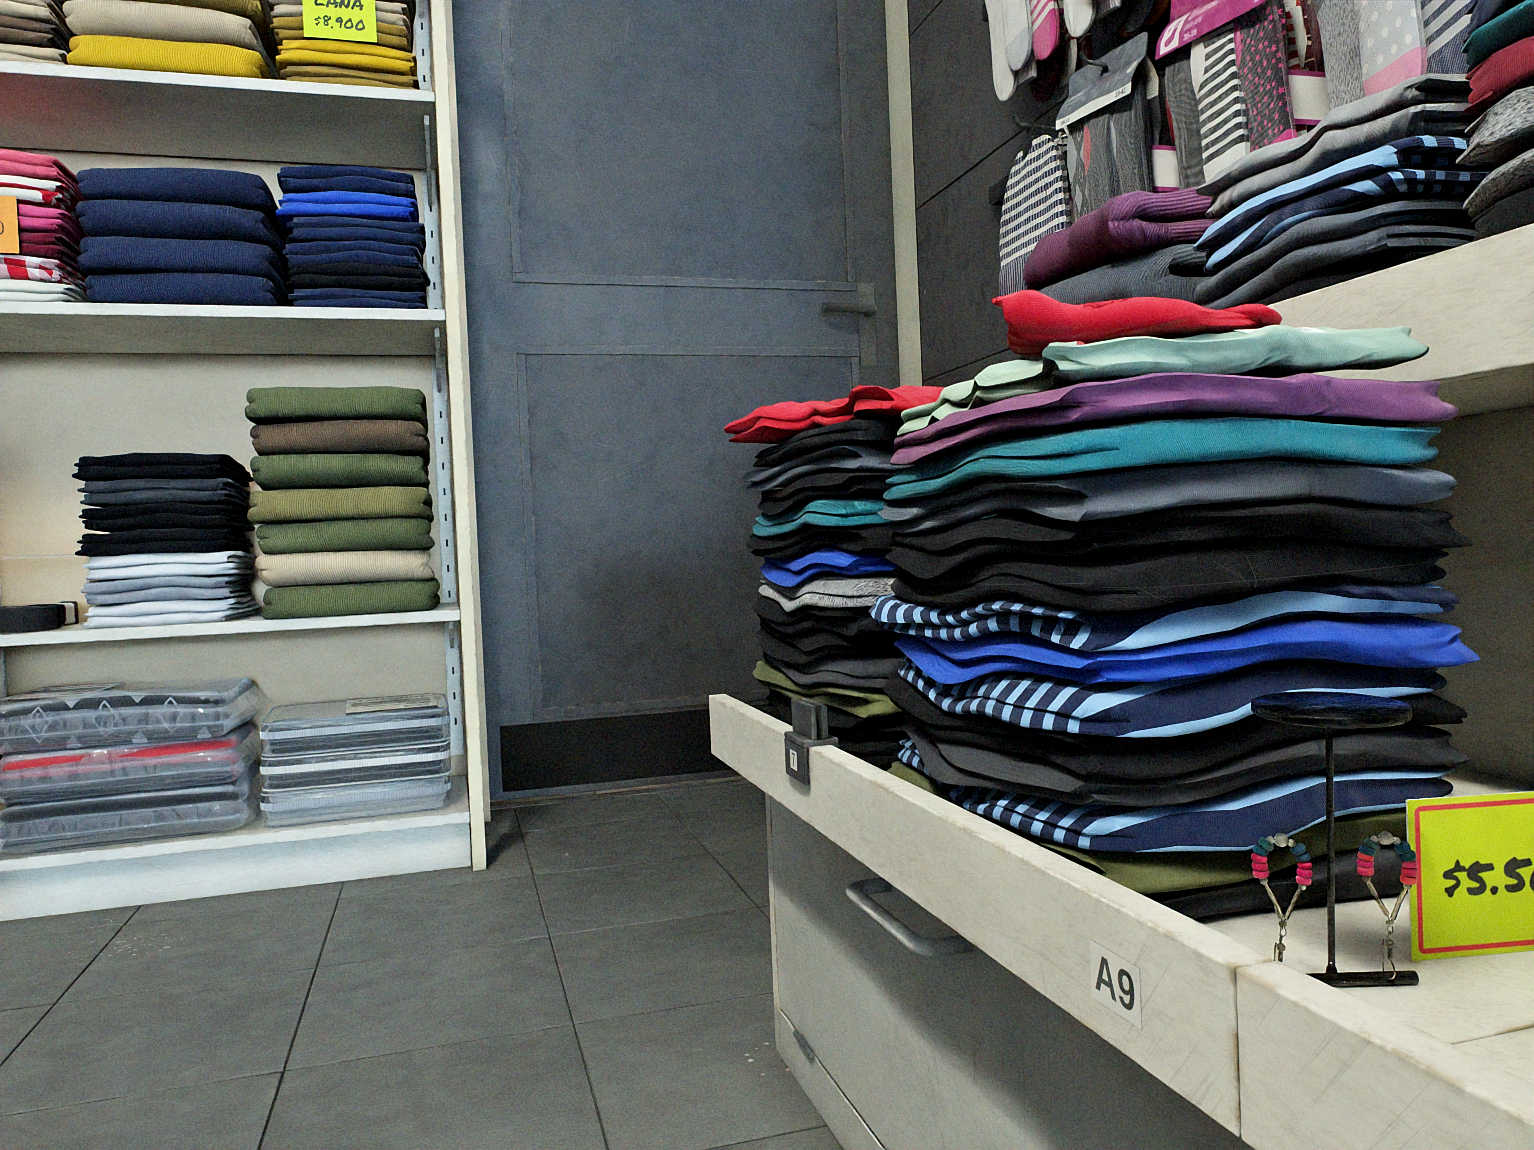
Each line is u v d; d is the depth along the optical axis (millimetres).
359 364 2102
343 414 1773
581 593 2344
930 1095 760
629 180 2364
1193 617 527
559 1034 1198
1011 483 569
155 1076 1139
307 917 1632
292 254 1787
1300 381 534
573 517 2338
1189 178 1305
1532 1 589
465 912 1625
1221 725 523
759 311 2449
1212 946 390
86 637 1677
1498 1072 294
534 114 2307
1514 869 477
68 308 1666
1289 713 429
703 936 1482
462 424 1824
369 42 1795
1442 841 474
